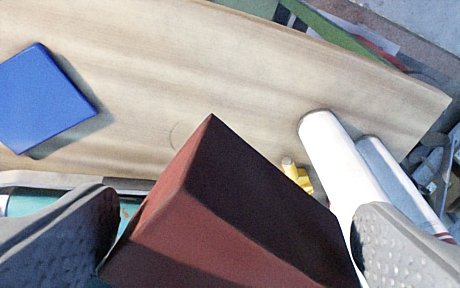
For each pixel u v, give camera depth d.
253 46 0.275
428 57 1.340
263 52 0.280
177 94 0.300
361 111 0.350
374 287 0.076
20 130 0.290
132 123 0.316
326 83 0.315
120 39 0.251
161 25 0.248
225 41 0.268
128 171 0.365
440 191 0.555
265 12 0.959
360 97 0.335
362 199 0.231
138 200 0.380
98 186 0.086
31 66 0.245
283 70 0.297
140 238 0.068
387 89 0.331
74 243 0.066
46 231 0.055
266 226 0.075
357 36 0.875
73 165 0.345
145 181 0.341
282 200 0.093
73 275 0.066
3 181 0.297
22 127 0.288
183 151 0.096
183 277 0.074
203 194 0.064
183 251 0.069
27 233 0.053
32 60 0.242
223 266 0.071
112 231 0.090
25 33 0.231
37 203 0.326
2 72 0.244
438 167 1.788
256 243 0.065
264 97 0.317
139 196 0.401
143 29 0.248
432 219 0.266
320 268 0.078
